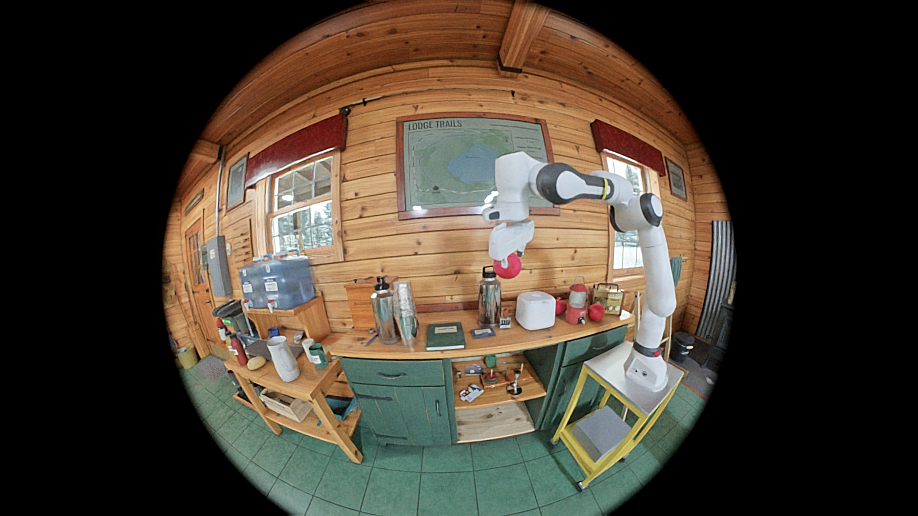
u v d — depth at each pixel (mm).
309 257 1113
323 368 719
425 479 643
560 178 307
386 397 733
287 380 567
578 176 308
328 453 708
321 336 996
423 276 1080
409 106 861
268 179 995
